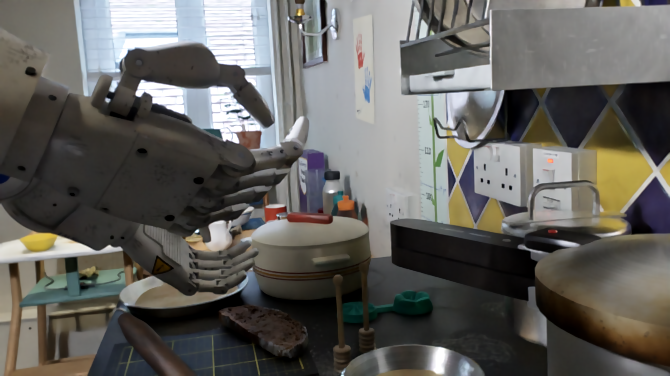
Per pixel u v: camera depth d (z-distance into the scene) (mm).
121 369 726
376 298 939
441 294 943
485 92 906
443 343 760
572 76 556
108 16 2814
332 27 2030
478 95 920
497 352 727
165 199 347
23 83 288
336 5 2037
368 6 1665
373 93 1671
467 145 981
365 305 739
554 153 759
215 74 335
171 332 844
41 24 2613
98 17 2682
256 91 349
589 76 560
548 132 830
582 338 354
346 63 1960
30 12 2599
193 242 2114
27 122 295
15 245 2148
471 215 1094
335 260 911
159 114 326
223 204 375
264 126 354
